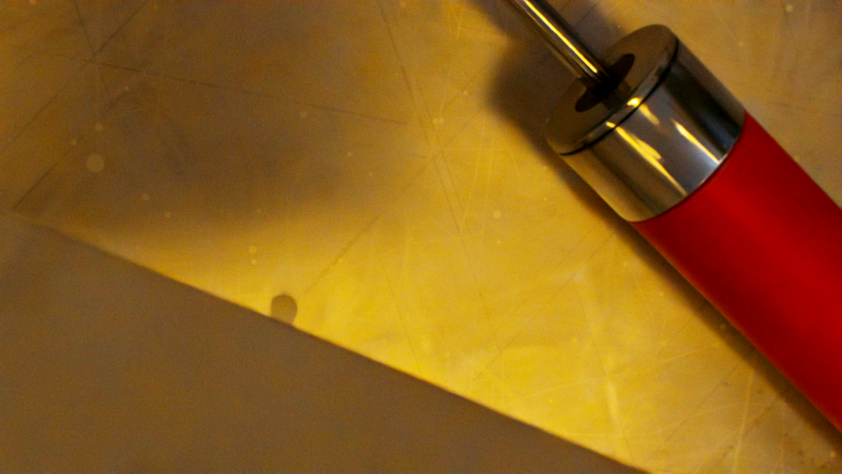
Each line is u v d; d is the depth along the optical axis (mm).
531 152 265
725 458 274
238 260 260
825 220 243
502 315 267
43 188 255
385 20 260
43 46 253
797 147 271
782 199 239
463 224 264
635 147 234
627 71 240
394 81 261
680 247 243
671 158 235
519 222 266
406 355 265
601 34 264
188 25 256
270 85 258
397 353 265
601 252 268
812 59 270
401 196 263
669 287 270
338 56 259
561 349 269
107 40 254
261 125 259
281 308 262
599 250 268
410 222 263
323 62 259
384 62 260
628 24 265
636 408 271
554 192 266
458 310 266
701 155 235
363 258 263
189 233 259
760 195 238
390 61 260
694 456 274
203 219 259
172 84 256
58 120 254
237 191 259
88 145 255
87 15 253
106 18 254
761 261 240
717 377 273
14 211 255
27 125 254
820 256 241
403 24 260
